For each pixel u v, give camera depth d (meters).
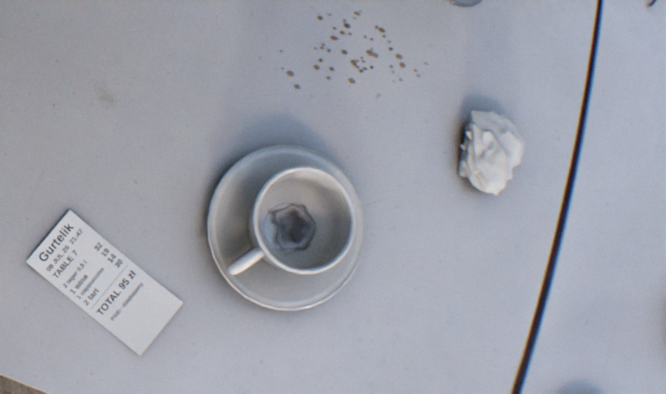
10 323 0.759
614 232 0.780
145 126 0.800
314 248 0.754
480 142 0.768
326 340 0.756
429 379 0.747
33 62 0.813
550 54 0.823
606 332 0.756
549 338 0.755
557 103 0.811
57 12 0.825
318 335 0.758
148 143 0.797
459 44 0.824
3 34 0.819
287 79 0.812
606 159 0.798
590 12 0.836
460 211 0.784
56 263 0.769
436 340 0.756
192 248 0.775
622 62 0.823
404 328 0.759
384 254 0.775
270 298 0.748
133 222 0.780
